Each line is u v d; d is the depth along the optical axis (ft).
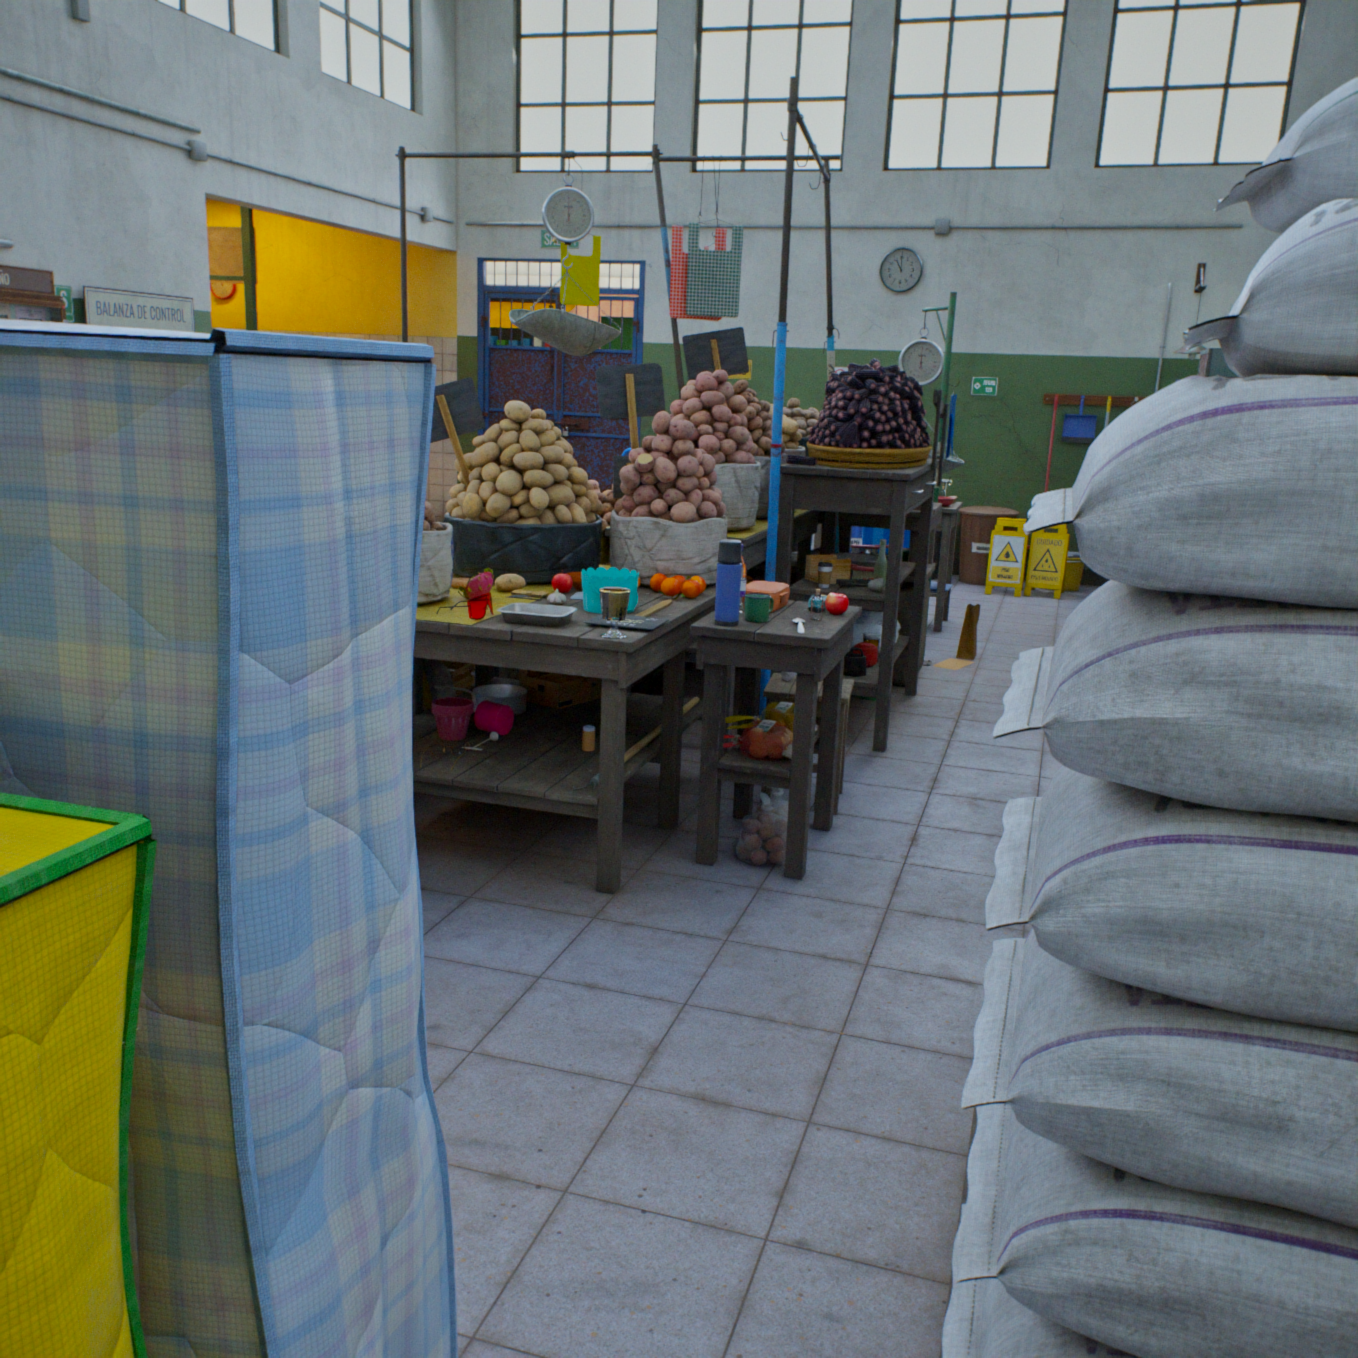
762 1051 9.893
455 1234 7.698
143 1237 1.435
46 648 1.305
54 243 23.260
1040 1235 5.253
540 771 13.336
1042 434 33.862
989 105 32.919
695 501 14.886
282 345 1.258
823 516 21.684
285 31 29.137
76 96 23.345
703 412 16.812
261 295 39.839
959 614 29.181
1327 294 4.406
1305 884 4.589
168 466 1.227
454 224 37.357
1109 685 4.711
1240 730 4.555
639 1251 7.612
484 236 37.299
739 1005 10.595
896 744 18.444
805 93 34.172
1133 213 32.165
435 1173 1.751
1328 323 4.432
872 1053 9.936
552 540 14.737
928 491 20.040
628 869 13.384
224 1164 1.395
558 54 35.900
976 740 18.830
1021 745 18.668
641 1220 7.885
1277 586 4.434
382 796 1.500
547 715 15.508
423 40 34.716
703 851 13.557
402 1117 1.610
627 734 14.834
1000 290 33.439
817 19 33.715
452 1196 8.042
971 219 33.296
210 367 1.179
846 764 17.377
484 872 13.153
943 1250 7.742
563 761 13.709
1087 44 31.715
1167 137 31.894
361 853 1.482
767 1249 7.677
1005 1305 5.888
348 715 1.424
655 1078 9.454
